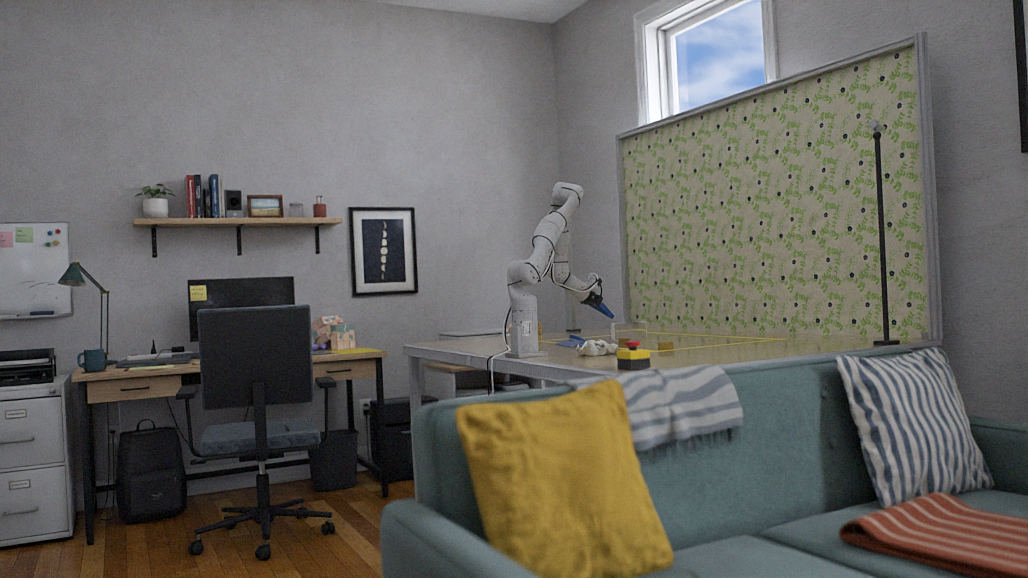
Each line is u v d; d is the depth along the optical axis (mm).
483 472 1512
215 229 4290
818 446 2066
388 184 4738
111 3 4076
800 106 3245
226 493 4215
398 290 4743
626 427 1706
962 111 2757
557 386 1865
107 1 4067
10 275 3840
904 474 1967
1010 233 2625
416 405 3802
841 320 3107
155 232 4150
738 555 1691
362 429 4637
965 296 2778
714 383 1931
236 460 4315
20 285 3859
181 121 4222
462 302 4940
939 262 2862
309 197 4524
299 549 3226
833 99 3094
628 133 4288
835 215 3111
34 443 3405
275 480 4391
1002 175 2641
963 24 2737
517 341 2805
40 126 3921
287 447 3227
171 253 4187
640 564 1588
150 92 4154
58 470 3445
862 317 3017
